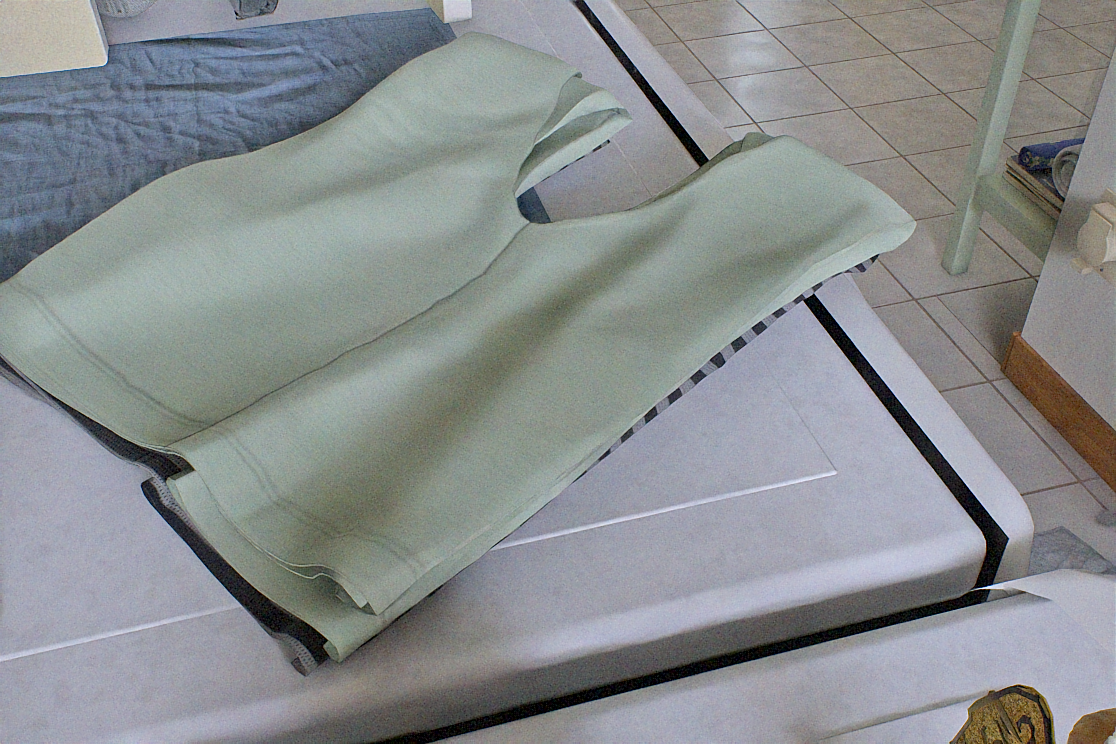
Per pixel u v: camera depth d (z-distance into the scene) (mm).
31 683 343
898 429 424
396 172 529
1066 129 2607
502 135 554
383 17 735
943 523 386
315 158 532
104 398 430
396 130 553
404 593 332
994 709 215
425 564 327
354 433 410
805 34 3058
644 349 405
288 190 513
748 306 417
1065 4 3172
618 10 746
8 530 390
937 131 2615
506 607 361
